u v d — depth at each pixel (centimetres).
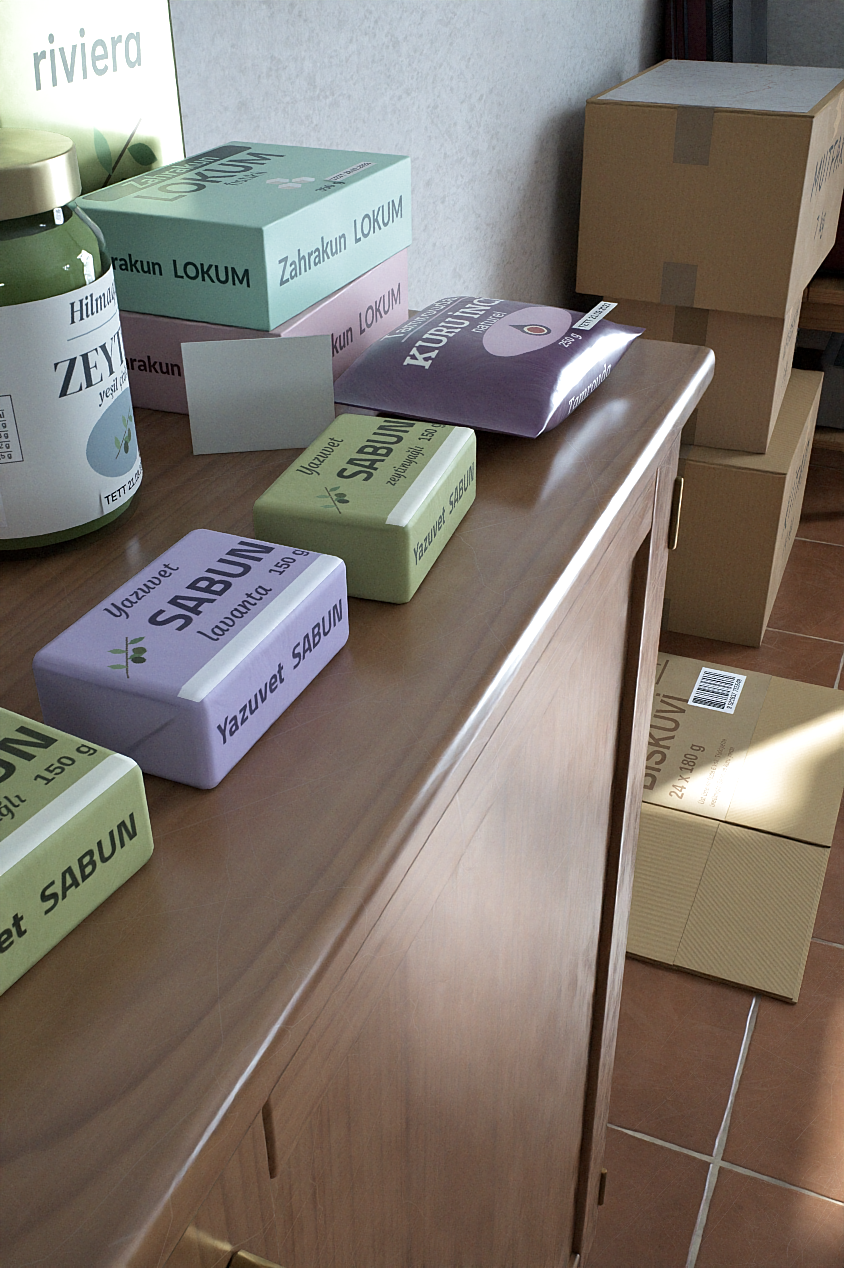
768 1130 123.5
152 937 30.5
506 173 159.0
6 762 31.1
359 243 60.4
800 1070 129.4
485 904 51.3
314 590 38.4
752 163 162.6
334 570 39.4
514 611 43.3
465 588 44.7
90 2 58.4
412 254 136.7
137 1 61.4
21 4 54.6
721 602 195.0
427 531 44.1
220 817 34.3
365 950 36.4
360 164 61.8
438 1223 55.0
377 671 40.2
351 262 60.0
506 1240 71.4
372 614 43.2
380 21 118.8
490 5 143.1
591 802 68.7
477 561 46.3
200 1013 28.6
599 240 176.0
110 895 31.8
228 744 35.1
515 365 54.3
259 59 100.8
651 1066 130.0
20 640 42.0
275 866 32.6
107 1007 28.7
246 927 30.8
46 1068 27.3
